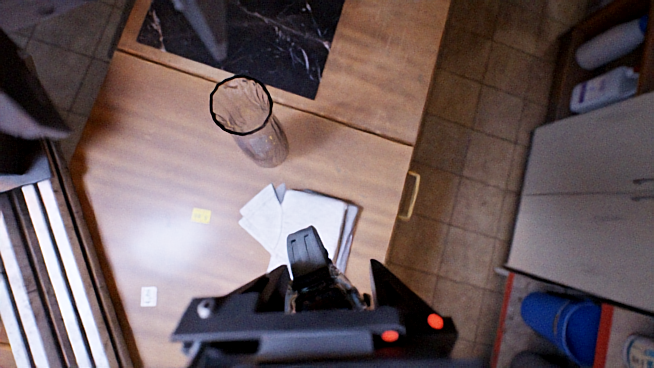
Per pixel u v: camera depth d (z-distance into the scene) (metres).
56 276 0.354
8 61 0.074
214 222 0.424
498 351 1.282
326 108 0.463
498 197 1.501
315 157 0.454
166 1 0.440
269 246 0.426
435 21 0.505
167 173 0.421
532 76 1.595
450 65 1.530
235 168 0.435
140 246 0.407
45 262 0.386
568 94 1.500
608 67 1.533
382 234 0.458
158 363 0.397
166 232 0.414
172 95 0.432
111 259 0.401
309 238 0.141
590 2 1.697
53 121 0.073
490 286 1.451
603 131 1.137
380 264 0.134
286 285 0.135
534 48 1.614
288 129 0.452
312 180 0.450
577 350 1.149
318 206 0.420
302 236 0.143
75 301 0.361
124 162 0.414
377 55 0.484
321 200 0.420
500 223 1.490
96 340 0.354
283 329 0.082
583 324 1.198
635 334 0.953
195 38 0.442
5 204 0.361
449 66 1.529
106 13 1.308
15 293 0.347
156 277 0.407
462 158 1.492
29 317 0.346
